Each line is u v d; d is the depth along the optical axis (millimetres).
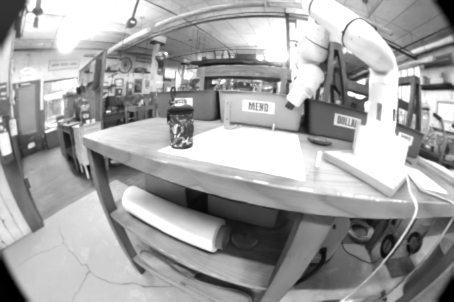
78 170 1687
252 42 5563
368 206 175
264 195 229
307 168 279
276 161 301
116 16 2178
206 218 466
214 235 424
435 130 1217
